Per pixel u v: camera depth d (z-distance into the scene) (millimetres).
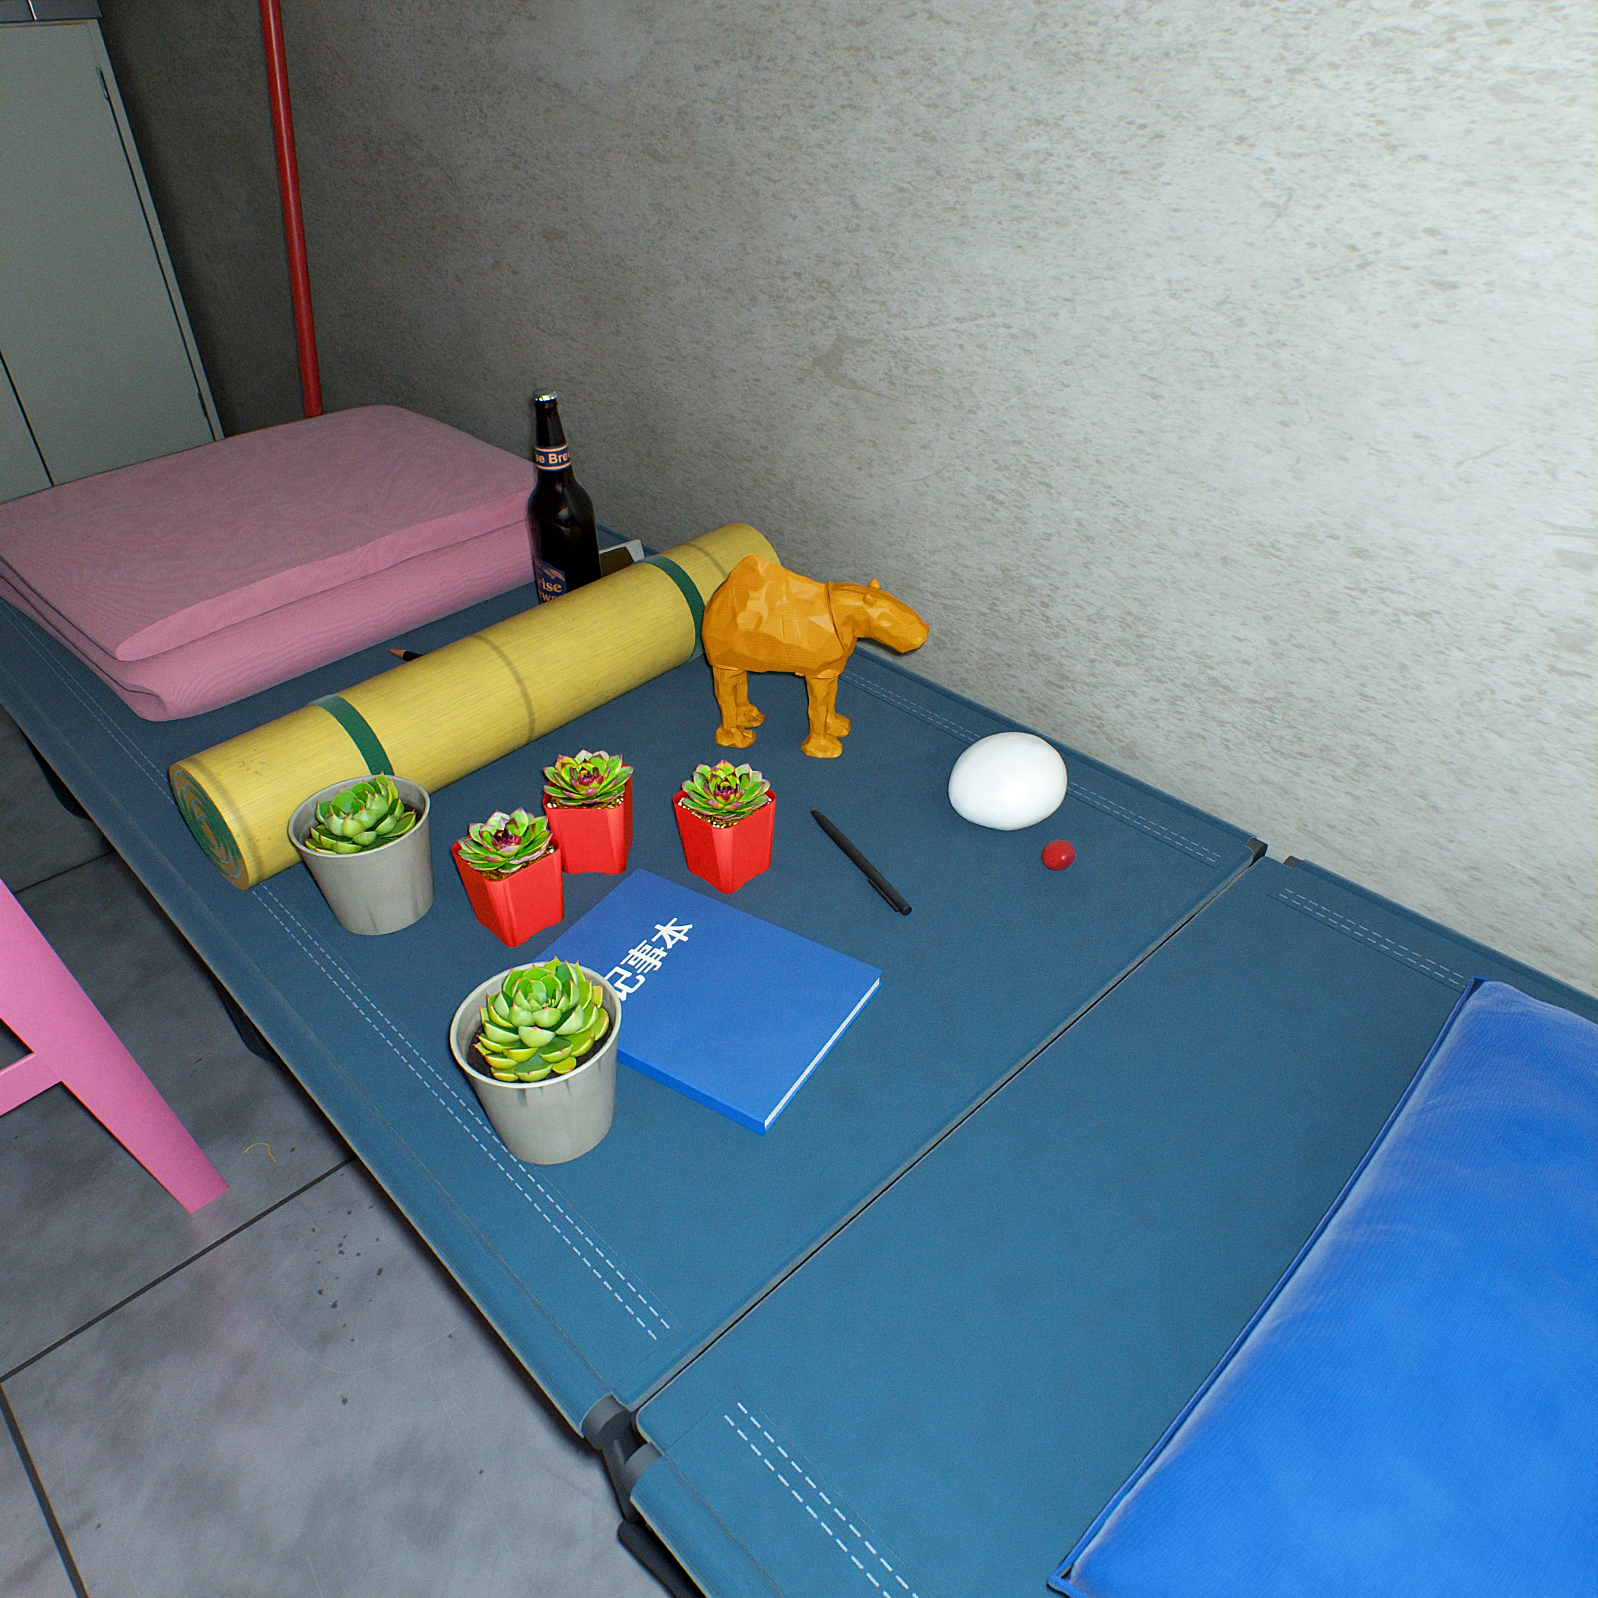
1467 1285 485
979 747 889
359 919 792
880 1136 665
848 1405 544
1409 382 702
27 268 1887
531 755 980
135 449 2106
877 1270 599
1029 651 1011
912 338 961
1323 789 860
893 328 971
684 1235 616
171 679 998
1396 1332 474
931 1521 504
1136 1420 537
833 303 1007
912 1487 515
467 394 1531
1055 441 902
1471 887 808
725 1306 584
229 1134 1051
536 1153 643
